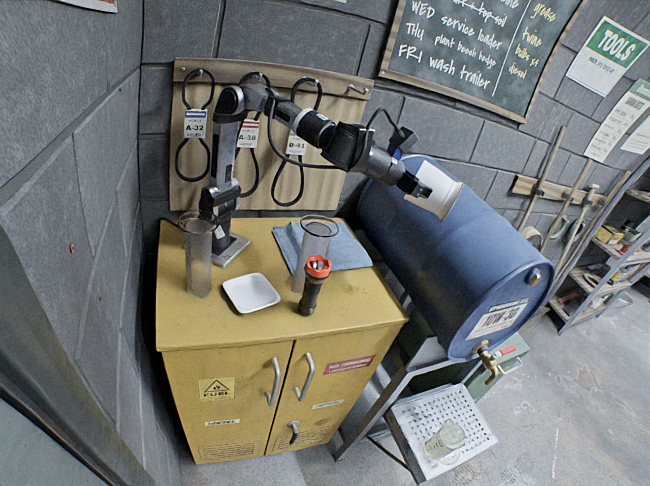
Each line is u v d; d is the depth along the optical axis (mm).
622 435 1667
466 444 927
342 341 812
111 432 331
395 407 1021
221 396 812
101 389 370
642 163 1761
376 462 1368
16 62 194
